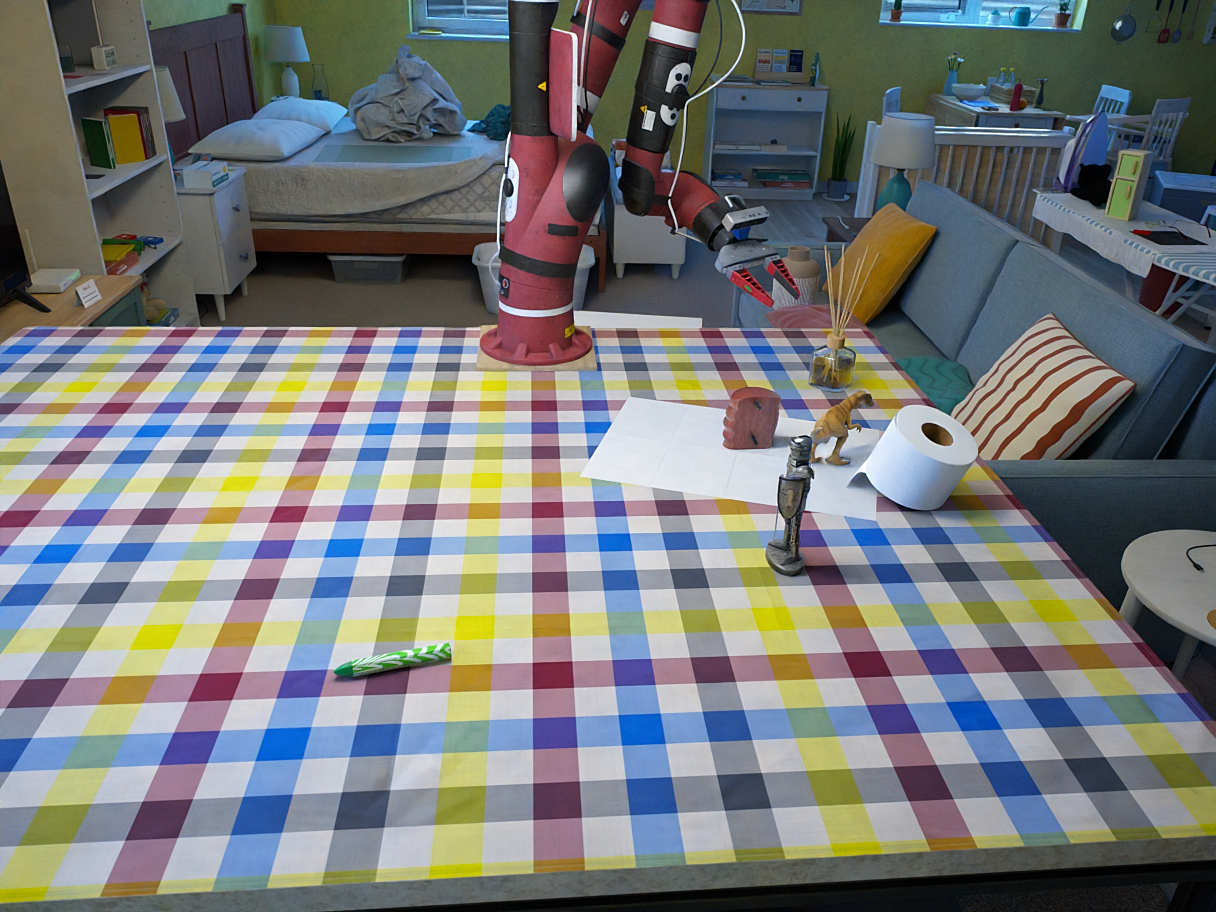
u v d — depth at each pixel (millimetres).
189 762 893
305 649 1041
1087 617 1147
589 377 1733
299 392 1628
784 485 1148
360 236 4842
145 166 3784
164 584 1135
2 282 2920
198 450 1432
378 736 932
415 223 4903
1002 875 889
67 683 981
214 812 844
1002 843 847
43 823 826
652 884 822
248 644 1045
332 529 1255
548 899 833
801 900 866
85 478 1347
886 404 1678
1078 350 2306
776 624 1112
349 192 4773
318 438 1481
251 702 966
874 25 6949
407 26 6724
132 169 3706
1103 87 6946
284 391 1630
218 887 778
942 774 916
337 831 831
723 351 1872
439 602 1125
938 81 7163
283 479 1366
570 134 1556
